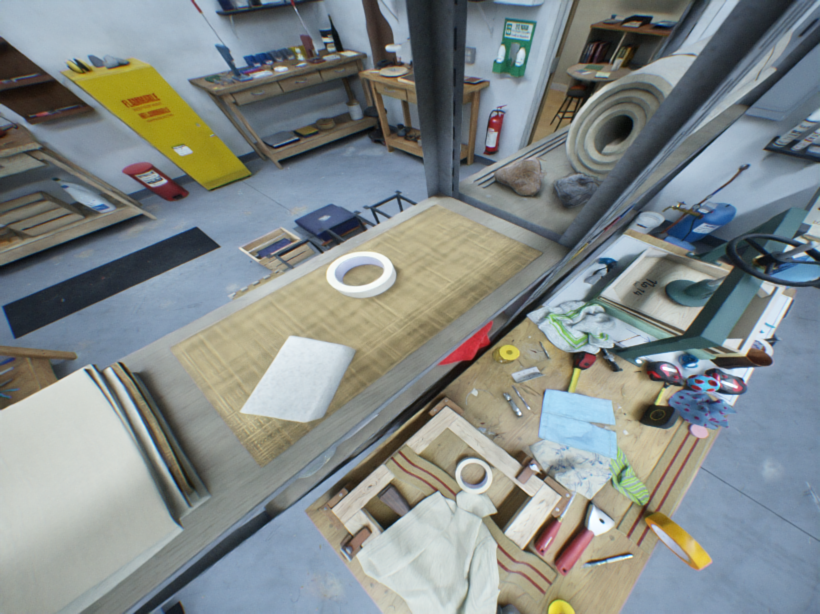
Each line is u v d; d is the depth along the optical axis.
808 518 1.209
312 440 0.265
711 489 1.278
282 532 1.230
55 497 0.212
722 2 1.248
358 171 2.975
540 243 0.414
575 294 0.976
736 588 1.092
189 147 2.421
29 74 1.854
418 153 2.889
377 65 2.434
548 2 1.612
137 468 0.221
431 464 0.661
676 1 2.840
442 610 0.501
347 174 2.946
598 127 0.433
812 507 1.230
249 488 0.244
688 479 0.652
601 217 0.299
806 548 1.153
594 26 3.096
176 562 0.217
